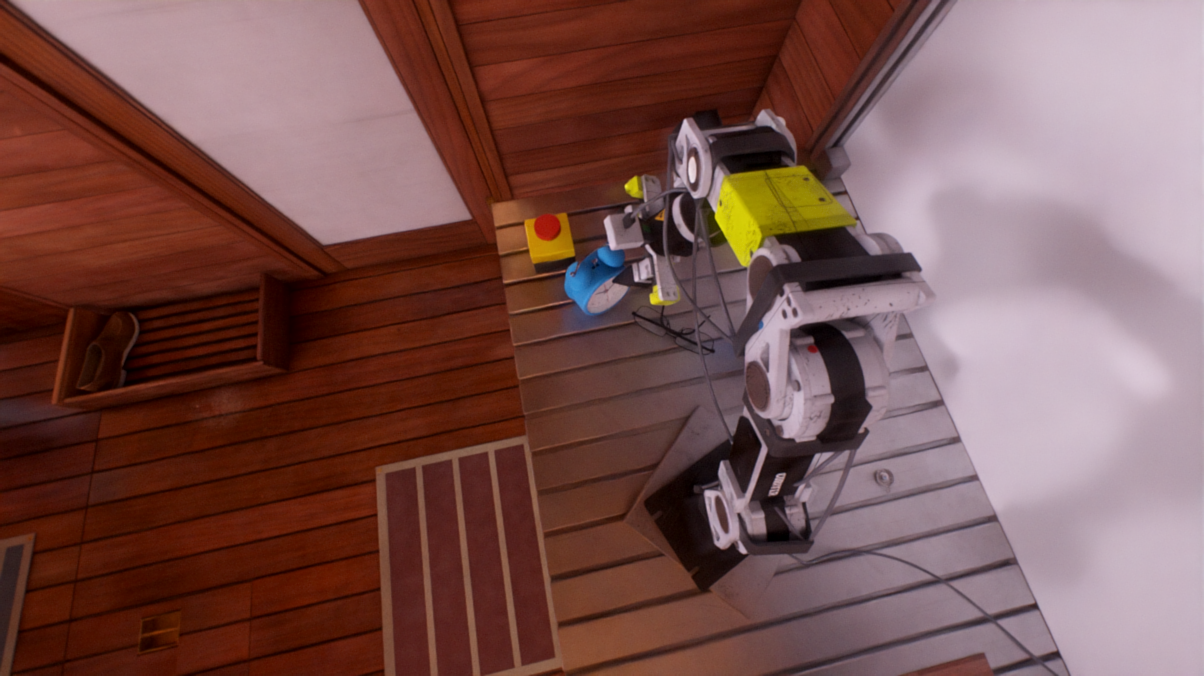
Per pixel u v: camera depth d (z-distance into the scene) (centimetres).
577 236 67.1
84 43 70.3
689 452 55.3
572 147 115.6
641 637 50.4
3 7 63.3
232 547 124.4
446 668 114.9
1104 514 42.7
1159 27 32.6
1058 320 43.3
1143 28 33.5
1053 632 50.3
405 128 99.7
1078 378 42.6
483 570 122.3
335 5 72.6
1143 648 41.7
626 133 114.8
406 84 88.4
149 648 118.2
